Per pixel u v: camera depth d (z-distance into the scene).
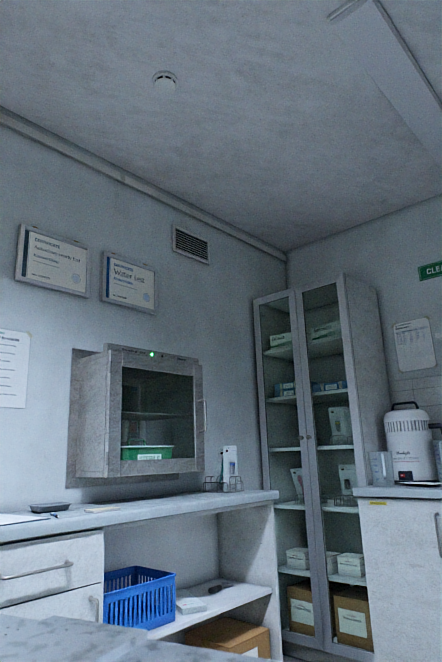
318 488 2.494
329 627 2.325
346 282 2.624
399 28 1.676
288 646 2.532
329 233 3.235
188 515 1.799
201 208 2.848
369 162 2.452
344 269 3.132
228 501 1.929
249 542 2.232
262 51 1.752
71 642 0.698
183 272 2.614
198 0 1.547
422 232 2.814
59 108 1.999
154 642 0.720
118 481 2.024
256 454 2.771
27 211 1.964
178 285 2.563
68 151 2.162
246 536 2.249
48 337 1.920
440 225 2.748
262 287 3.179
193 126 2.137
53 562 1.357
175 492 2.254
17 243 1.901
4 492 1.670
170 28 1.644
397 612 1.997
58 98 1.944
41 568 1.329
